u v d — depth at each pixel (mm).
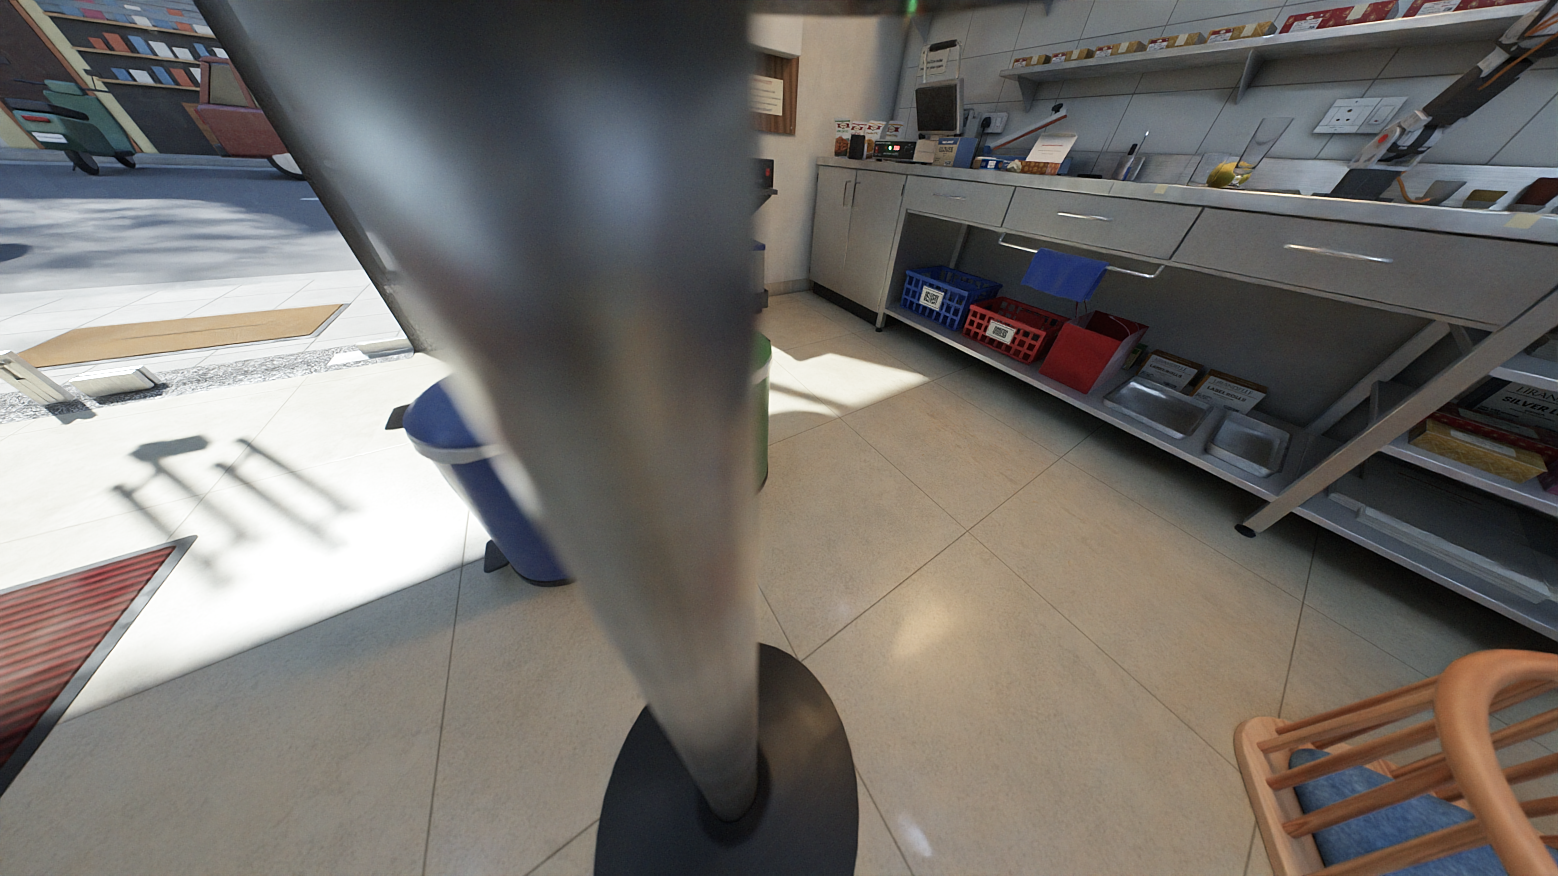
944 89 1686
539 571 773
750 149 67
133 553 808
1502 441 813
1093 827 561
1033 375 1480
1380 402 986
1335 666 775
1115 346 1256
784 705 652
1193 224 985
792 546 934
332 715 612
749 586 153
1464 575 808
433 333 62
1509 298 669
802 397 1511
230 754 567
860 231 2033
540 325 56
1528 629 869
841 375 1685
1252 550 1013
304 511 926
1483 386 965
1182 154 1350
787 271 2513
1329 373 1209
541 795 553
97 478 966
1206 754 642
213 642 685
